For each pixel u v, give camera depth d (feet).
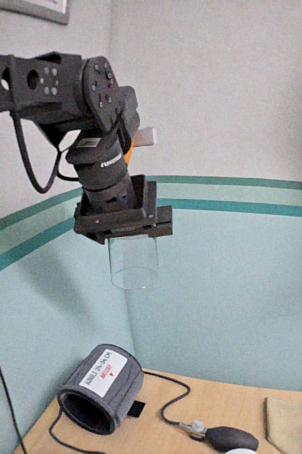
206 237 2.568
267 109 2.062
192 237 2.594
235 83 2.026
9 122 1.322
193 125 2.219
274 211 2.362
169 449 1.555
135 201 1.231
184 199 2.474
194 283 2.769
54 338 1.946
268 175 2.262
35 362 1.738
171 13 1.856
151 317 3.035
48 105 0.674
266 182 2.287
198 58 1.991
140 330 3.141
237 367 3.069
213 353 3.055
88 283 2.353
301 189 2.251
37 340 1.766
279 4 1.689
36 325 1.758
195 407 1.864
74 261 2.146
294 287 2.582
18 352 1.584
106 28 1.933
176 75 2.076
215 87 2.066
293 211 2.329
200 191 2.423
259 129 2.136
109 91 0.836
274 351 2.892
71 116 0.766
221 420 1.768
